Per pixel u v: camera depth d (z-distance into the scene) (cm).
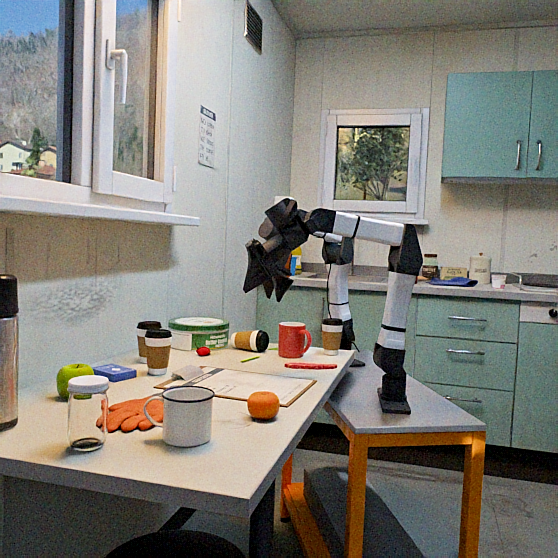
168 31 166.7
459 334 252.4
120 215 134.2
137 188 154.2
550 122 264.6
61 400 110.8
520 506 229.3
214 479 77.9
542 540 203.2
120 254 153.0
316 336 269.6
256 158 264.3
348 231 136.8
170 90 169.8
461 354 252.6
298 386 127.0
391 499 230.6
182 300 193.4
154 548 110.0
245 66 242.1
